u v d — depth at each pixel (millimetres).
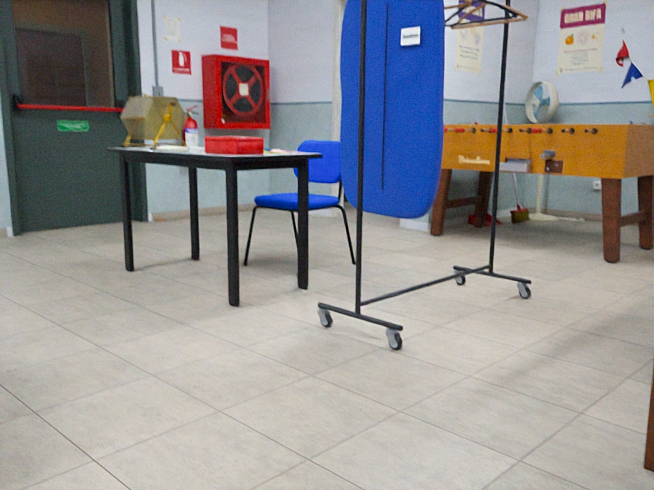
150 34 5493
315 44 5967
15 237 4850
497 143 3234
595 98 5865
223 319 2844
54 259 4078
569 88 6020
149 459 1654
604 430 1842
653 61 5491
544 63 6160
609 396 2075
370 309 3021
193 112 5784
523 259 4217
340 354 2419
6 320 2812
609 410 1972
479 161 4702
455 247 4618
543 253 4428
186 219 5869
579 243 4828
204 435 1781
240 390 2083
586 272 3855
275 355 2402
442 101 2408
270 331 2683
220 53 6036
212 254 4281
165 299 3164
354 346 2509
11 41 4808
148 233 5088
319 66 5967
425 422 1871
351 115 2714
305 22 6023
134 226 5432
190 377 2188
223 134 6187
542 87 5820
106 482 1550
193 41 5807
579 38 5899
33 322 2785
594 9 5776
